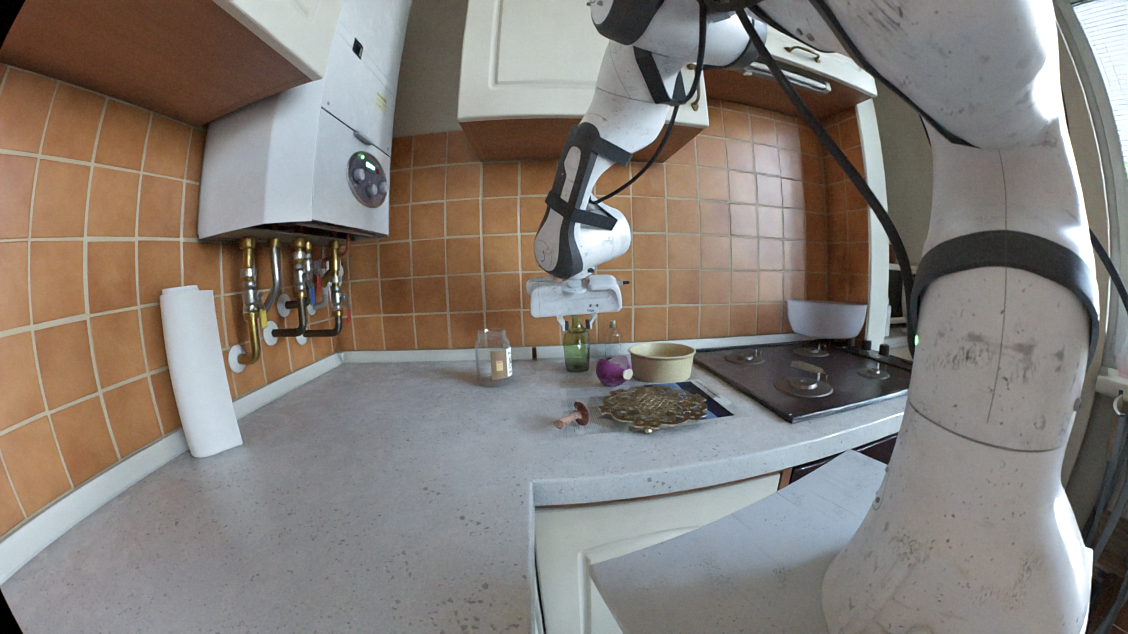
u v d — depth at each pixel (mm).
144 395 247
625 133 443
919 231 1198
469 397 656
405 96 827
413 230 883
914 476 115
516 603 208
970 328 91
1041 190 66
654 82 388
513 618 194
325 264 754
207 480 263
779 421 497
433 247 896
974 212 99
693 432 492
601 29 302
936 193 136
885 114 1244
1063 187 53
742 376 721
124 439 192
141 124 191
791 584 174
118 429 184
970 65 50
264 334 568
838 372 688
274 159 377
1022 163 75
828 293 1039
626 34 294
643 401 588
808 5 127
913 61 70
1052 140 52
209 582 134
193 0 102
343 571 209
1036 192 69
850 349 861
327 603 171
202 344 318
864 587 116
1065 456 373
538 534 416
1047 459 52
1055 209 58
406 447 446
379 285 892
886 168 1339
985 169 99
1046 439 54
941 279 109
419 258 895
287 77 311
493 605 204
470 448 456
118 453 175
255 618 127
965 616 57
